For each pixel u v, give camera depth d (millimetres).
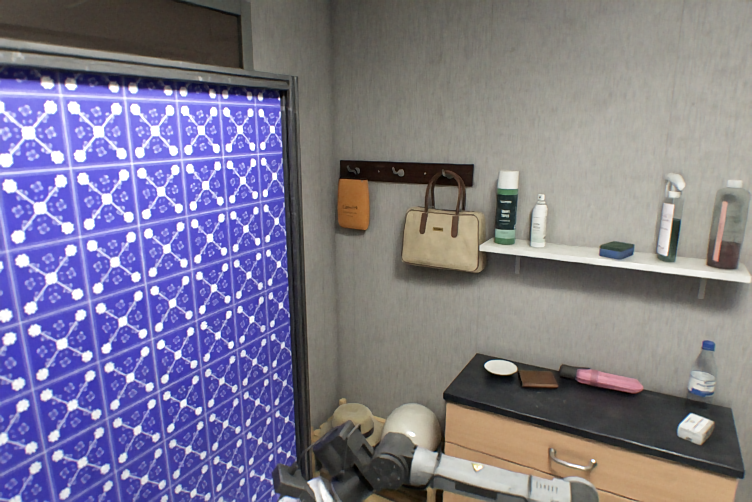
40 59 620
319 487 800
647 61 1406
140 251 815
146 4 1228
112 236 768
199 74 851
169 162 845
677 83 1382
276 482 760
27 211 655
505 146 1655
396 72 1792
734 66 1310
